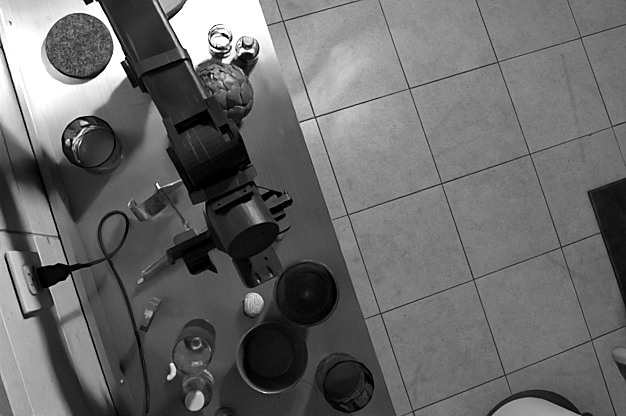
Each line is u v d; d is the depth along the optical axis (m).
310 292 0.971
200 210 1.086
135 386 1.049
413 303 2.063
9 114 0.914
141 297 1.061
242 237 0.678
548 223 2.147
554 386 2.106
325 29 2.094
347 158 2.070
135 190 1.074
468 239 2.104
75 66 1.061
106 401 0.938
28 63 1.065
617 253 2.164
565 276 2.141
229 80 1.007
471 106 2.141
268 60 1.121
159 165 1.082
